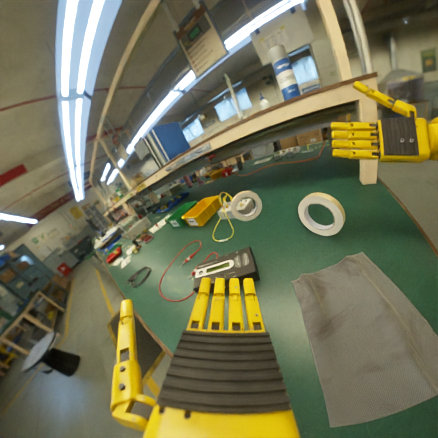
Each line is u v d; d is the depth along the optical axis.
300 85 3.255
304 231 0.360
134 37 0.485
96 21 0.209
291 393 0.119
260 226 0.469
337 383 0.104
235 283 0.177
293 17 0.367
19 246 3.063
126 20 0.869
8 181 1.521
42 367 0.889
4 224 2.655
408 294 0.130
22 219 2.508
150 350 0.891
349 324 0.153
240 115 0.792
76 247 4.893
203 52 0.480
